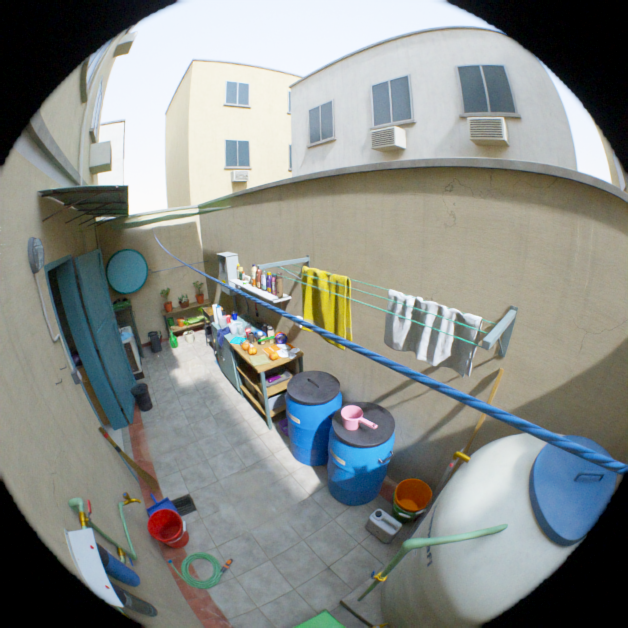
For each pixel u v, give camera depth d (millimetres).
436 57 3027
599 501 273
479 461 794
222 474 2136
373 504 1845
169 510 1490
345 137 5640
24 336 712
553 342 891
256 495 1952
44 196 963
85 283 2038
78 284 1975
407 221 1390
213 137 8189
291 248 2380
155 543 1321
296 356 2606
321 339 2377
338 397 2111
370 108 4774
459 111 3352
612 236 529
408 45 3267
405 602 636
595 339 702
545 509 406
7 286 575
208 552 1403
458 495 701
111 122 6102
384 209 1488
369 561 1372
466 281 1209
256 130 9069
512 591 257
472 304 1213
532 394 1013
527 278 943
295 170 7515
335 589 1180
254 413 2951
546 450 595
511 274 1004
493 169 909
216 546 1465
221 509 1791
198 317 4971
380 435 1605
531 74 1736
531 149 2661
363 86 4632
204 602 986
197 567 1262
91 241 2998
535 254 882
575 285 753
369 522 1569
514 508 506
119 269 3728
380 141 4572
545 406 954
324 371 2473
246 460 2312
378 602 945
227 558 1380
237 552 1440
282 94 8986
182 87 7583
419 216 1319
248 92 8124
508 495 561
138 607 343
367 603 949
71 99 961
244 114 8484
